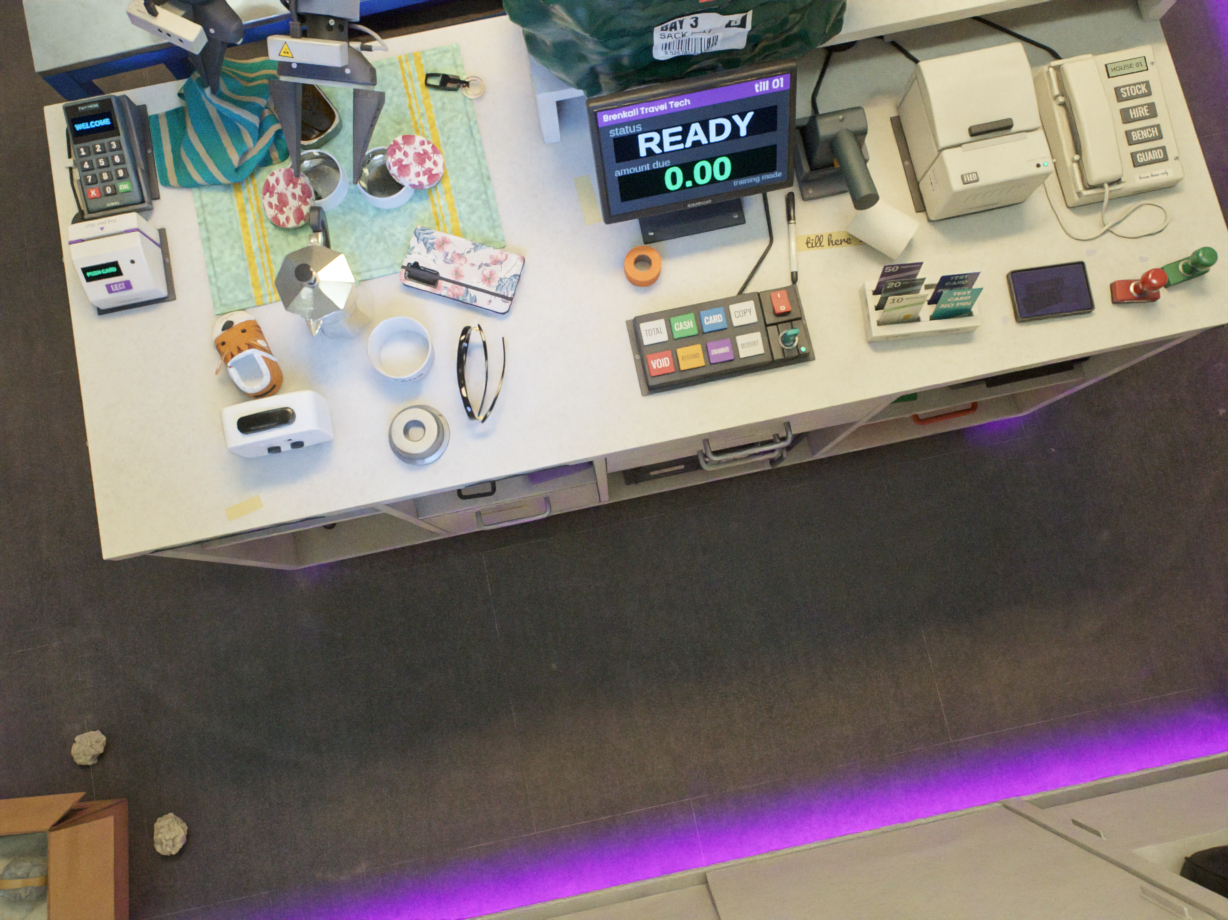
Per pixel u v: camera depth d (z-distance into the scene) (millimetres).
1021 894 1482
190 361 1368
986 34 1436
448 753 2096
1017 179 1288
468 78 1423
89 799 2087
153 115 1425
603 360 1364
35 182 2304
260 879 2059
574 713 2107
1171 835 1580
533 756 2094
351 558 2162
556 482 1711
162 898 2055
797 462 2080
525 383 1360
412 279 1377
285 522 1343
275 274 1383
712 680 2115
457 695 2114
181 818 2080
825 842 1955
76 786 2091
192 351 1371
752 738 2096
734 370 1344
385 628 2138
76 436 2209
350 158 1409
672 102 1180
